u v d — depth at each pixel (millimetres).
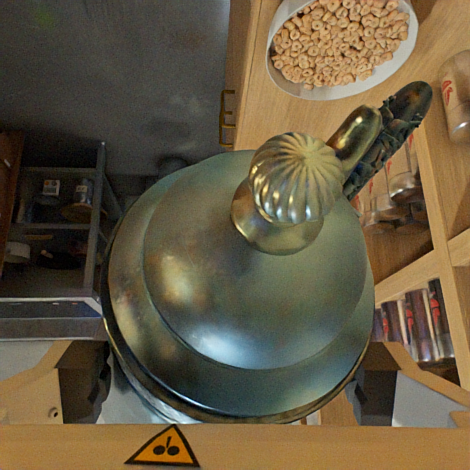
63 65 1613
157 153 2186
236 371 96
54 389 112
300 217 73
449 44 569
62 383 114
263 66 598
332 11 465
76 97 1782
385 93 657
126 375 127
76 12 1395
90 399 116
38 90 1743
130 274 105
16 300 1838
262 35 548
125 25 1442
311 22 477
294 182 71
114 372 140
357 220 100
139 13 1398
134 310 102
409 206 891
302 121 718
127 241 111
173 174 124
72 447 73
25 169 2012
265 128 735
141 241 108
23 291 1803
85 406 115
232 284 84
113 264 110
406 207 802
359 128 92
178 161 2217
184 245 88
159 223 95
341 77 565
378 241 936
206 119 1919
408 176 728
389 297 725
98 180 2009
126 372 125
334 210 94
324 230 90
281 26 486
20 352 2299
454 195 583
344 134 95
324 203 72
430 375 109
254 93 650
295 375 100
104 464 70
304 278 85
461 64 576
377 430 78
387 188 811
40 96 1778
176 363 98
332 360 104
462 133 572
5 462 71
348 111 696
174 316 92
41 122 1944
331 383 105
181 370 98
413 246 936
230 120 1213
